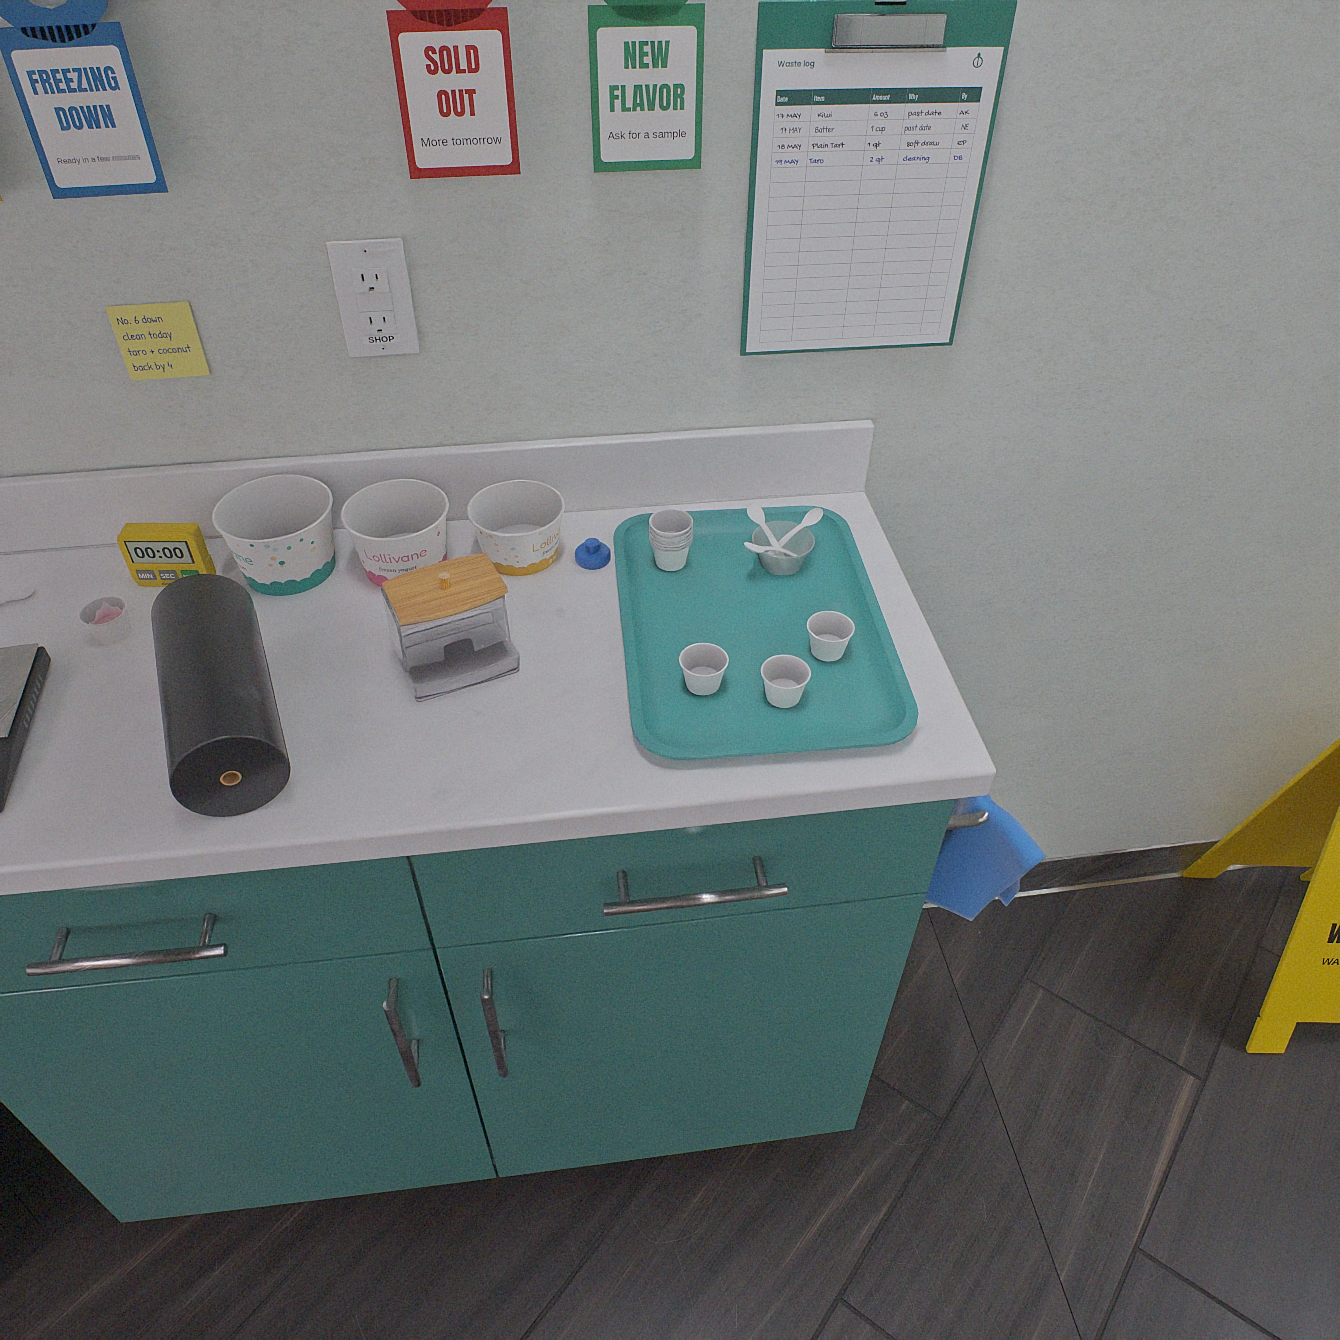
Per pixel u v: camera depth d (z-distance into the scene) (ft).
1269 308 3.752
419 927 3.256
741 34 2.920
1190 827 6.005
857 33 2.891
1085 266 3.546
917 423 3.886
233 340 3.312
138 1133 3.926
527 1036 3.809
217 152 2.935
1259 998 5.686
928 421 3.886
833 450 3.842
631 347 3.524
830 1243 4.766
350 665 3.248
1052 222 3.423
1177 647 4.932
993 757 5.301
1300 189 3.454
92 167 2.819
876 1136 5.129
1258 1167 5.018
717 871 3.271
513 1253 4.718
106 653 3.274
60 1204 4.824
